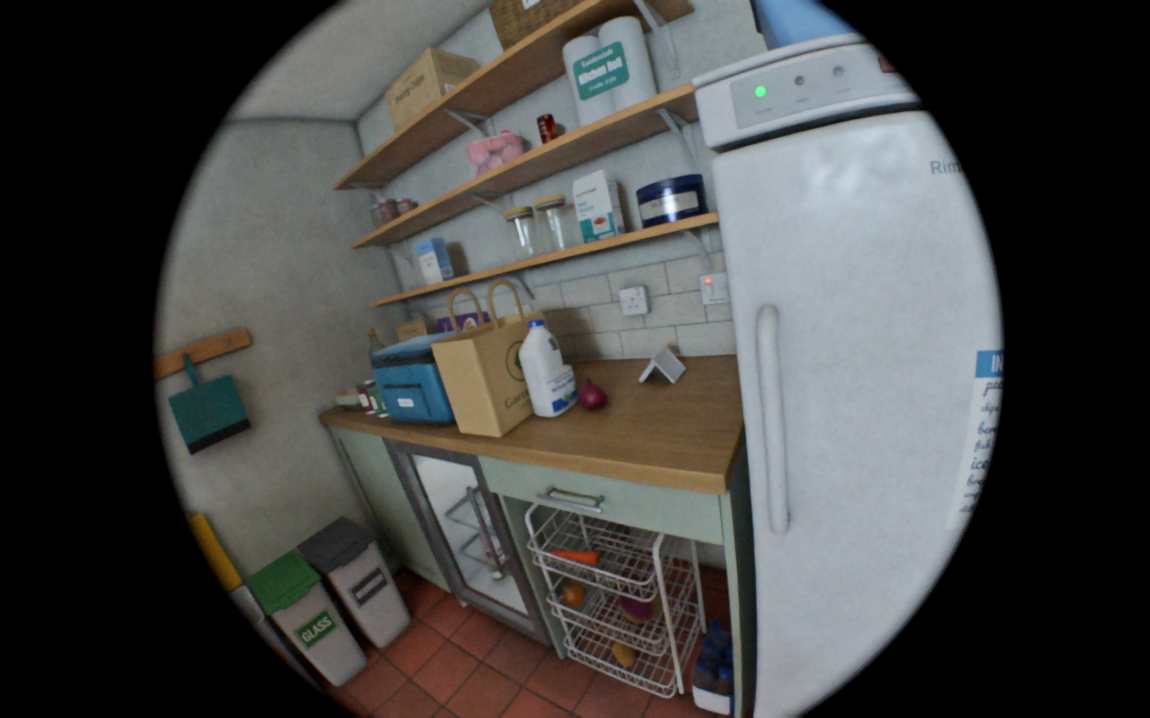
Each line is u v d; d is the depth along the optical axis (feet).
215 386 3.761
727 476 1.906
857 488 1.415
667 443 2.277
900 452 1.283
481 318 3.477
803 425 1.463
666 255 3.606
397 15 3.327
